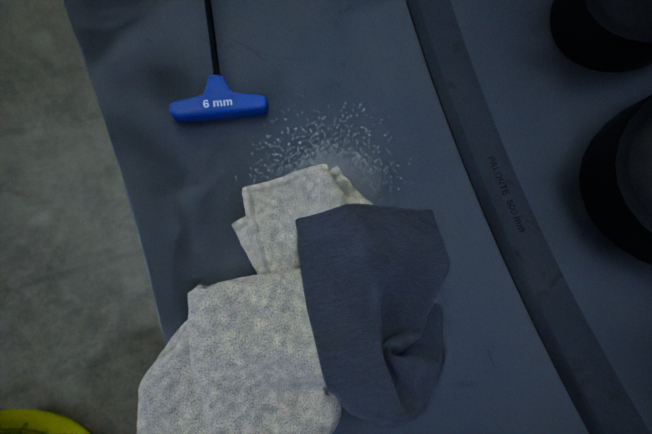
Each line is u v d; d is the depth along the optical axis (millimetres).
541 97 371
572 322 331
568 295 335
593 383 323
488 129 360
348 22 384
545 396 327
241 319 290
